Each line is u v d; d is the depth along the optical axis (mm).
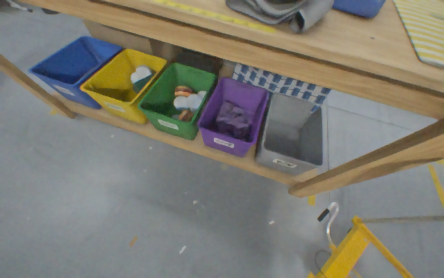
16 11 1735
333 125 1311
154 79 895
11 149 978
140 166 997
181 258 786
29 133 1041
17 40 1492
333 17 309
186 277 752
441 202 1055
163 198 916
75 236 792
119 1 289
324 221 932
